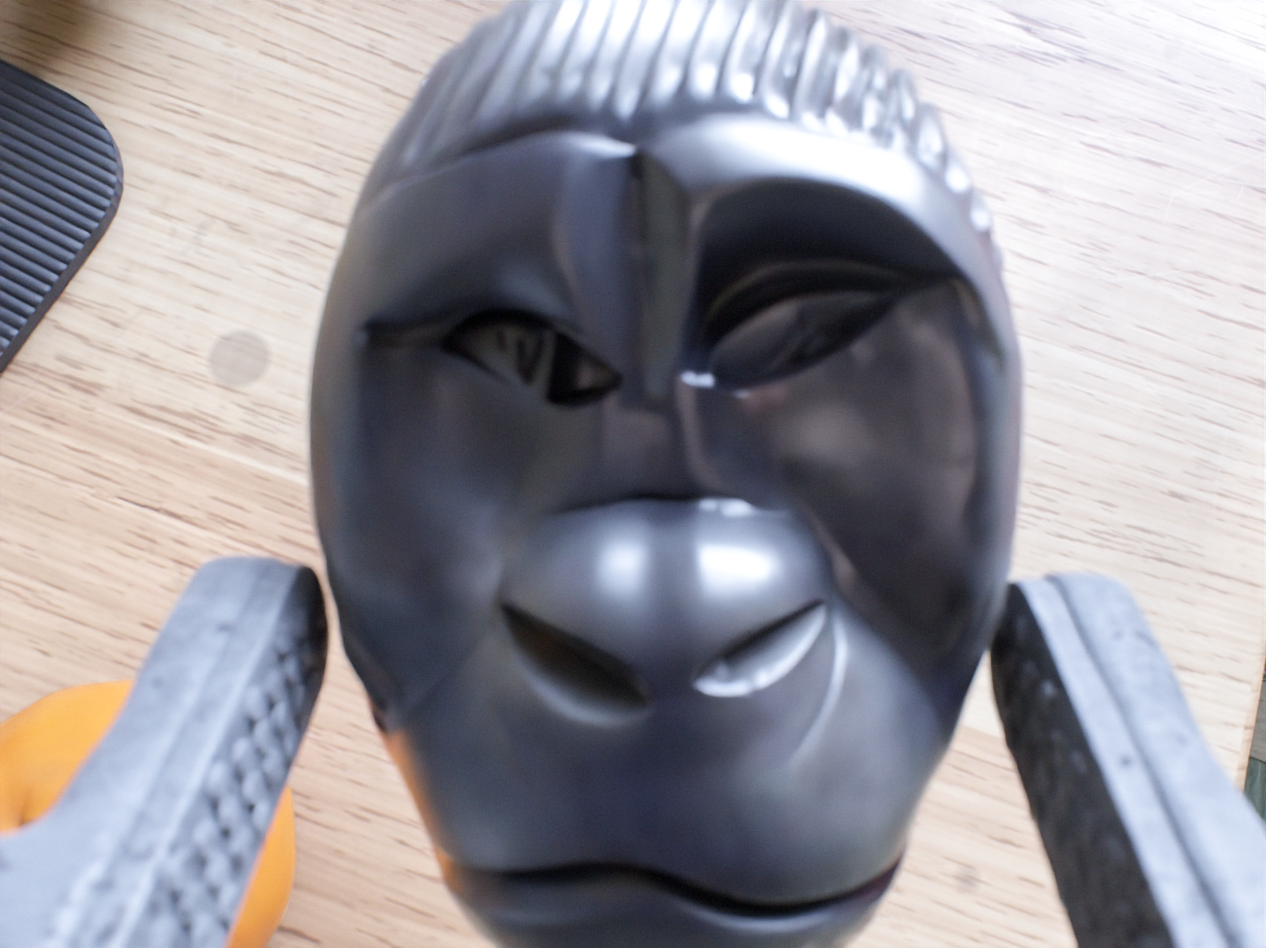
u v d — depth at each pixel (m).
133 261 0.243
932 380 0.089
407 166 0.090
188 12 0.262
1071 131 0.269
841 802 0.089
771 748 0.087
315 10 0.264
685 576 0.085
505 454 0.095
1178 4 0.282
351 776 0.216
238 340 0.240
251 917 0.174
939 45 0.273
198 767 0.082
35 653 0.218
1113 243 0.261
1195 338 0.255
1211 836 0.076
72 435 0.231
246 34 0.261
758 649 0.089
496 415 0.094
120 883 0.073
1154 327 0.255
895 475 0.092
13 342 0.232
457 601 0.094
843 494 0.094
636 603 0.085
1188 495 0.244
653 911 0.089
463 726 0.092
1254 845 0.076
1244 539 0.242
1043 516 0.240
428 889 0.211
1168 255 0.261
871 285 0.089
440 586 0.094
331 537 0.096
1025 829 0.221
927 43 0.273
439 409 0.094
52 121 0.246
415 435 0.094
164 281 0.242
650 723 0.086
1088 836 0.083
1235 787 0.081
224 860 0.085
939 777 0.223
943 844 0.219
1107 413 0.248
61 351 0.236
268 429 0.234
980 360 0.089
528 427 0.094
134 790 0.079
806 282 0.093
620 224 0.086
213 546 0.227
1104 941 0.080
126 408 0.234
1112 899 0.080
